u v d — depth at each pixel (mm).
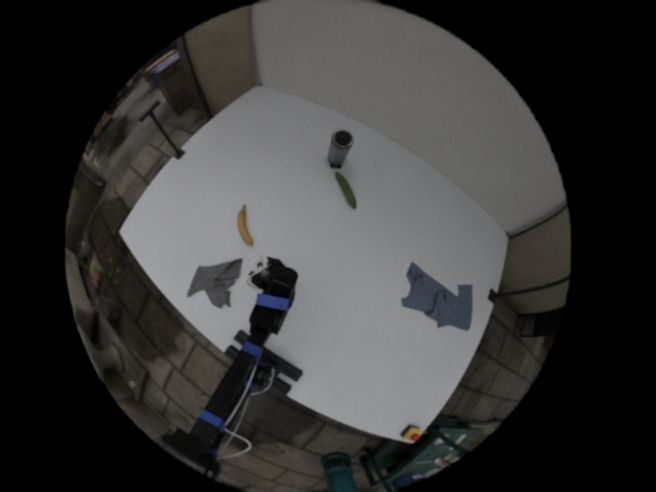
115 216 1645
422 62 477
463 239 845
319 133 944
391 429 613
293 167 882
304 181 866
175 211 806
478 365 1451
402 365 696
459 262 814
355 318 738
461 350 712
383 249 809
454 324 732
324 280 768
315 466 1143
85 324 892
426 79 543
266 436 1234
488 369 1432
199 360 1382
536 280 1007
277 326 489
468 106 520
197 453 119
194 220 799
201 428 173
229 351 644
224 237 788
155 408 1149
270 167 878
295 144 918
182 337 1419
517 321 1573
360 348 710
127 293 1453
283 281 474
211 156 886
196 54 914
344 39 543
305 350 700
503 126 458
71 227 1134
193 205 816
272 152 900
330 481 788
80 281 1099
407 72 566
